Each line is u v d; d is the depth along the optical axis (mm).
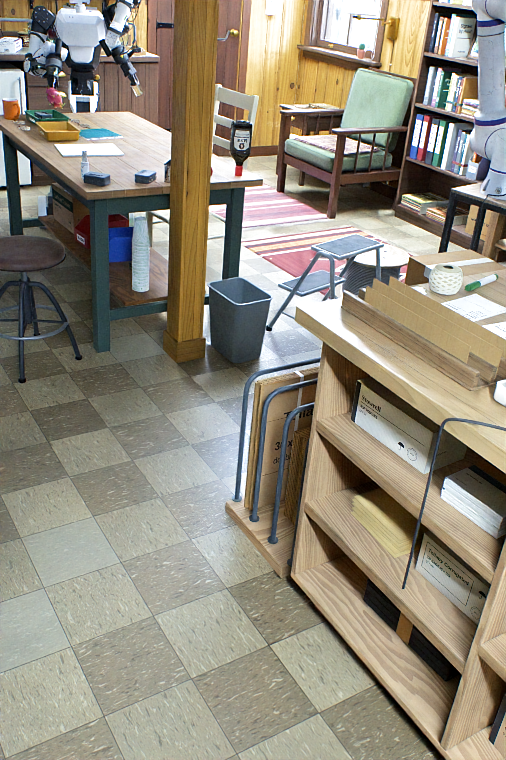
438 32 4846
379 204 5766
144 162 3352
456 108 4850
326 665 1937
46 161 3249
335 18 6203
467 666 1500
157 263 3762
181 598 2098
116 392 3038
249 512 2384
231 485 2564
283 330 3669
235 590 2141
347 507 1919
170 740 1719
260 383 2186
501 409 1354
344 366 1764
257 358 3385
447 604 1651
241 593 2133
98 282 3154
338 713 1815
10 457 2604
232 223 3362
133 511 2406
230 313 3222
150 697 1813
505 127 3489
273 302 3959
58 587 2098
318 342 3584
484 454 1277
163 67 6031
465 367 1404
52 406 2909
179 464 2645
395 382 1442
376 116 5435
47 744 1687
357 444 1724
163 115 6217
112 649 1928
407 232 5203
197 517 2405
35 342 3358
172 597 2099
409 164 5334
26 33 5237
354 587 2024
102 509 2402
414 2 5349
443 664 1769
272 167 6525
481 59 3370
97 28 4276
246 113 6598
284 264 4453
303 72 6607
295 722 1785
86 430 2784
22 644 1920
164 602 2081
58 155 3341
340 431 1766
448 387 1410
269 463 2332
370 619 1929
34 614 2008
